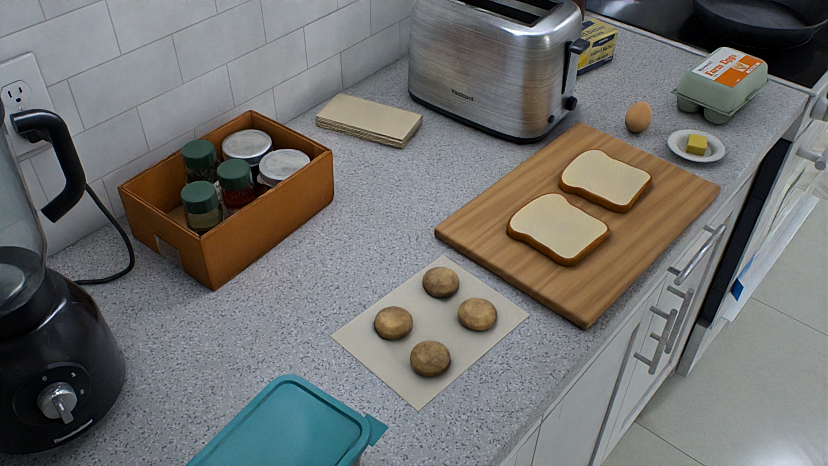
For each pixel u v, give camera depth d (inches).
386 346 34.51
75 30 34.20
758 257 70.76
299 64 46.58
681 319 51.01
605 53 53.19
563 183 41.72
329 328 35.35
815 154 56.40
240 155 40.48
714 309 67.61
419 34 46.29
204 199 35.27
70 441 30.76
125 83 37.53
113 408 31.96
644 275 38.09
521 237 38.76
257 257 38.68
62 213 27.88
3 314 26.54
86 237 39.95
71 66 34.86
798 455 70.27
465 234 39.27
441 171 44.44
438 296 36.56
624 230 39.59
